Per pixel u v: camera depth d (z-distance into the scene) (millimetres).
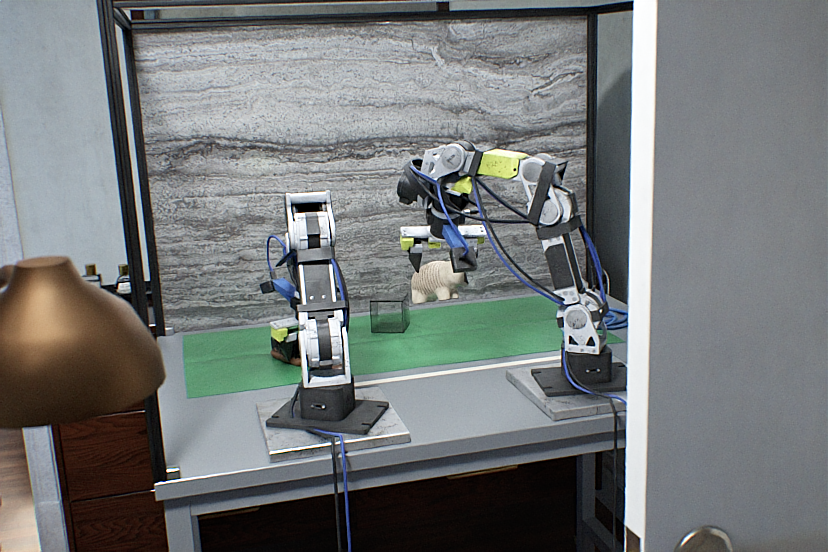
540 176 1588
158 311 2131
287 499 1464
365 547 2851
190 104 2061
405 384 1765
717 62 770
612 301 2281
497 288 2359
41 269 627
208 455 1482
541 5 2852
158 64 2024
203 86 2059
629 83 2635
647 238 792
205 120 2077
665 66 756
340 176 2186
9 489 3346
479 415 1600
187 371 1887
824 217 838
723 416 854
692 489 862
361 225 2227
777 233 826
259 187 2142
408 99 2187
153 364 654
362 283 2261
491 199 2299
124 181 1285
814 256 844
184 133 2071
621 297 2819
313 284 1573
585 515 2528
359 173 2197
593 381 1650
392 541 2880
